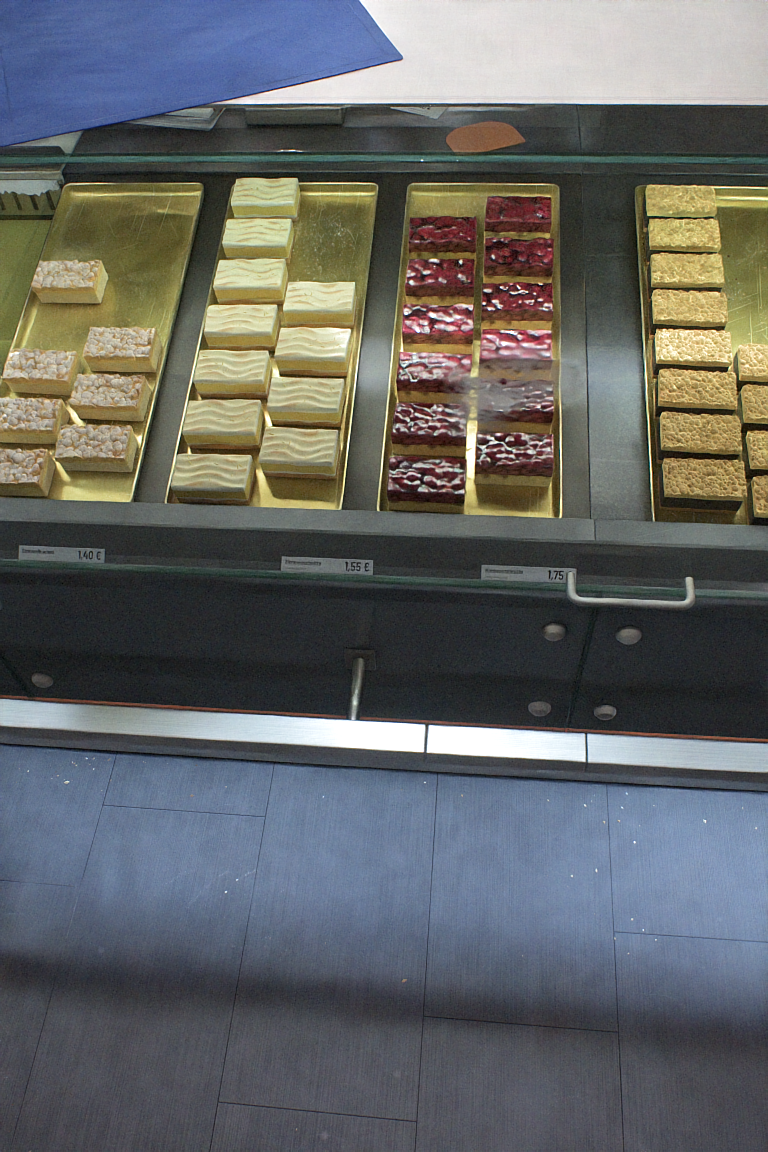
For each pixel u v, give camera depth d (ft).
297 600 3.805
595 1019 5.225
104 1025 5.337
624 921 5.532
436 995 5.345
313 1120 5.002
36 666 4.479
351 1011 5.317
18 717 3.920
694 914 5.533
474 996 5.331
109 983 5.473
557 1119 4.945
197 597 3.855
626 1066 5.077
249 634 4.056
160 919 5.680
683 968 5.358
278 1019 5.312
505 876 5.728
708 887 5.621
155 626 4.074
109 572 3.764
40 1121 5.060
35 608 4.044
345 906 5.670
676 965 5.370
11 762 6.353
